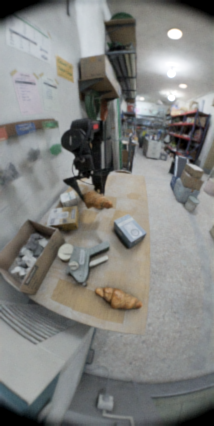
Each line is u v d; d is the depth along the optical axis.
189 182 1.621
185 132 4.017
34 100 0.291
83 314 0.253
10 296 0.328
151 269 1.050
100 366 0.388
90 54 0.414
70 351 0.144
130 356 0.451
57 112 0.464
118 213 0.587
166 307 0.745
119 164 2.008
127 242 0.423
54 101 0.402
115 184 0.820
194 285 0.853
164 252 1.191
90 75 0.455
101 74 0.447
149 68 1.667
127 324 0.232
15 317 0.188
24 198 0.430
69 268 0.329
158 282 0.939
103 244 0.410
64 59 0.273
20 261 0.314
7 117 0.223
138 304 0.258
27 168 0.410
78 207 0.622
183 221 1.556
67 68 0.336
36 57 0.152
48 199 0.615
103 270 0.367
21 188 0.402
